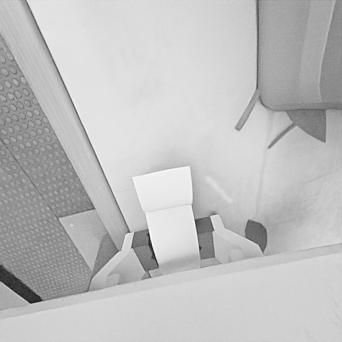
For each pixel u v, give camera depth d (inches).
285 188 5.03
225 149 3.91
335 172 5.01
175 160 3.82
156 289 2.25
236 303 2.03
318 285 2.06
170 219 2.82
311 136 4.11
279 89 2.63
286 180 4.85
